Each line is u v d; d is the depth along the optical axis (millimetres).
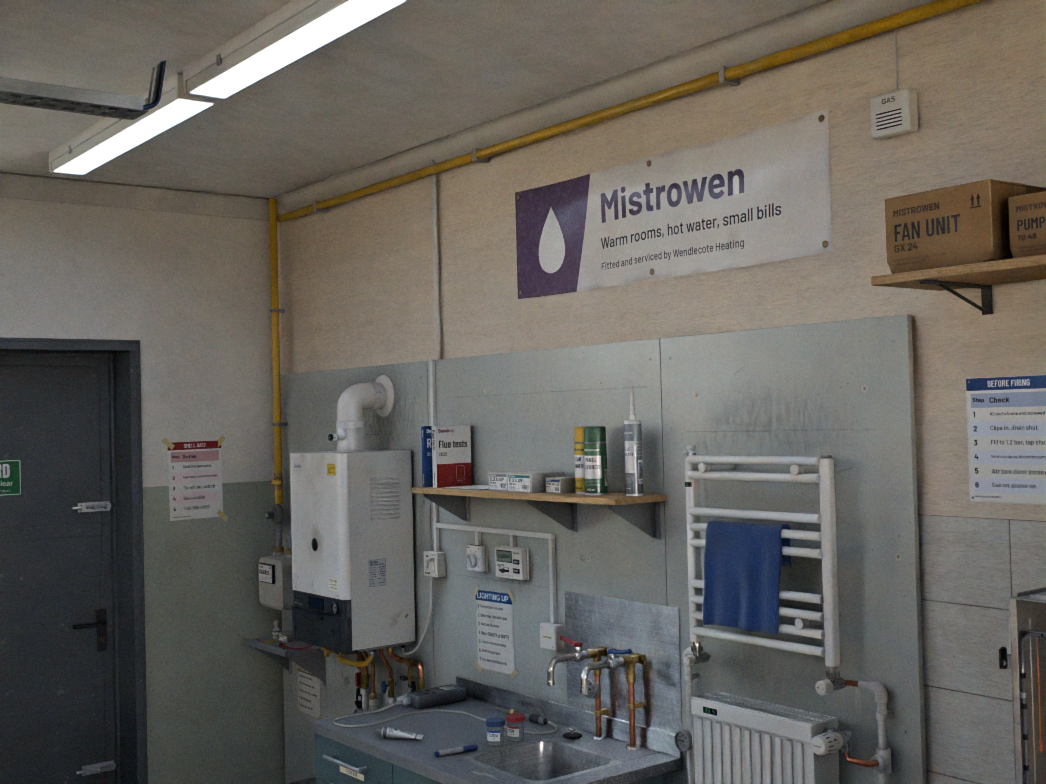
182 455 5167
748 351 3231
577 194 3831
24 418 4990
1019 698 2166
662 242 3533
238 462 5323
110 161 4550
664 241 3526
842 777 2997
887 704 2892
